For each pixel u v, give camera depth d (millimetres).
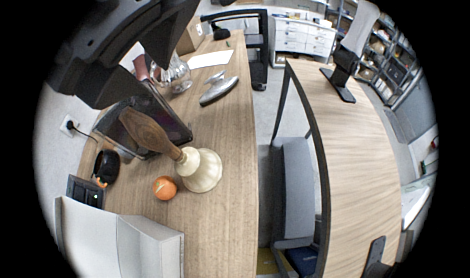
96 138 311
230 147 215
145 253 137
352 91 274
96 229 75
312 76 322
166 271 90
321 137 227
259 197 962
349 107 248
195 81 332
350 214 145
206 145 224
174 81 266
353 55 150
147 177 215
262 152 1128
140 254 135
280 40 1165
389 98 860
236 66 336
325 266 111
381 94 1065
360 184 163
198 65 384
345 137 215
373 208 128
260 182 1015
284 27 963
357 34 99
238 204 172
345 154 200
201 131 240
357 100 255
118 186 218
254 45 895
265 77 1256
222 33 488
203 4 883
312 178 720
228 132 228
